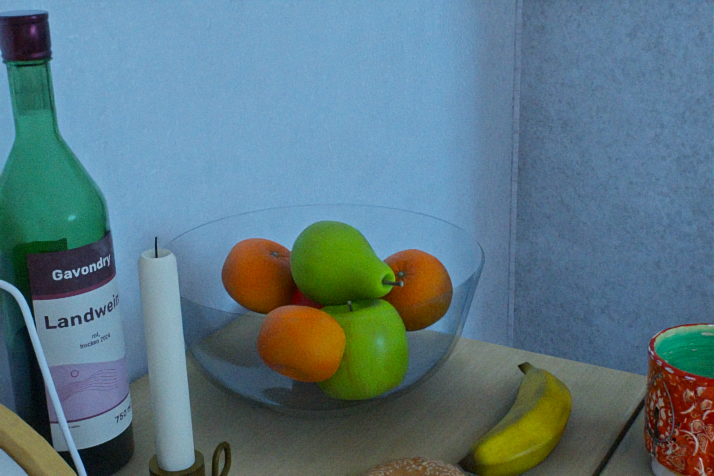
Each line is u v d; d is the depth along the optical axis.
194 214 0.889
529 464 0.667
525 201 1.511
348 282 0.728
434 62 1.242
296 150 1.011
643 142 1.302
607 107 1.340
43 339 0.638
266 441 0.725
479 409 0.758
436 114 1.269
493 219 1.483
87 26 0.749
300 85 1.000
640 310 1.367
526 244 1.530
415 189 1.251
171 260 0.559
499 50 1.408
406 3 1.159
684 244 1.282
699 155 1.234
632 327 1.386
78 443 0.665
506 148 1.484
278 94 0.970
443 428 0.734
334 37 1.040
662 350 0.668
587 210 1.410
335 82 1.054
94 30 0.755
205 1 0.858
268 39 0.943
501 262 1.536
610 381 0.792
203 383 0.810
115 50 0.777
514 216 1.536
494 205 1.478
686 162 1.253
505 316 1.586
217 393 0.794
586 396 0.771
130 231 0.822
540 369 0.748
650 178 1.305
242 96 0.922
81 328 0.642
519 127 1.488
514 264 1.562
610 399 0.766
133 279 0.834
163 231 0.857
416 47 1.196
